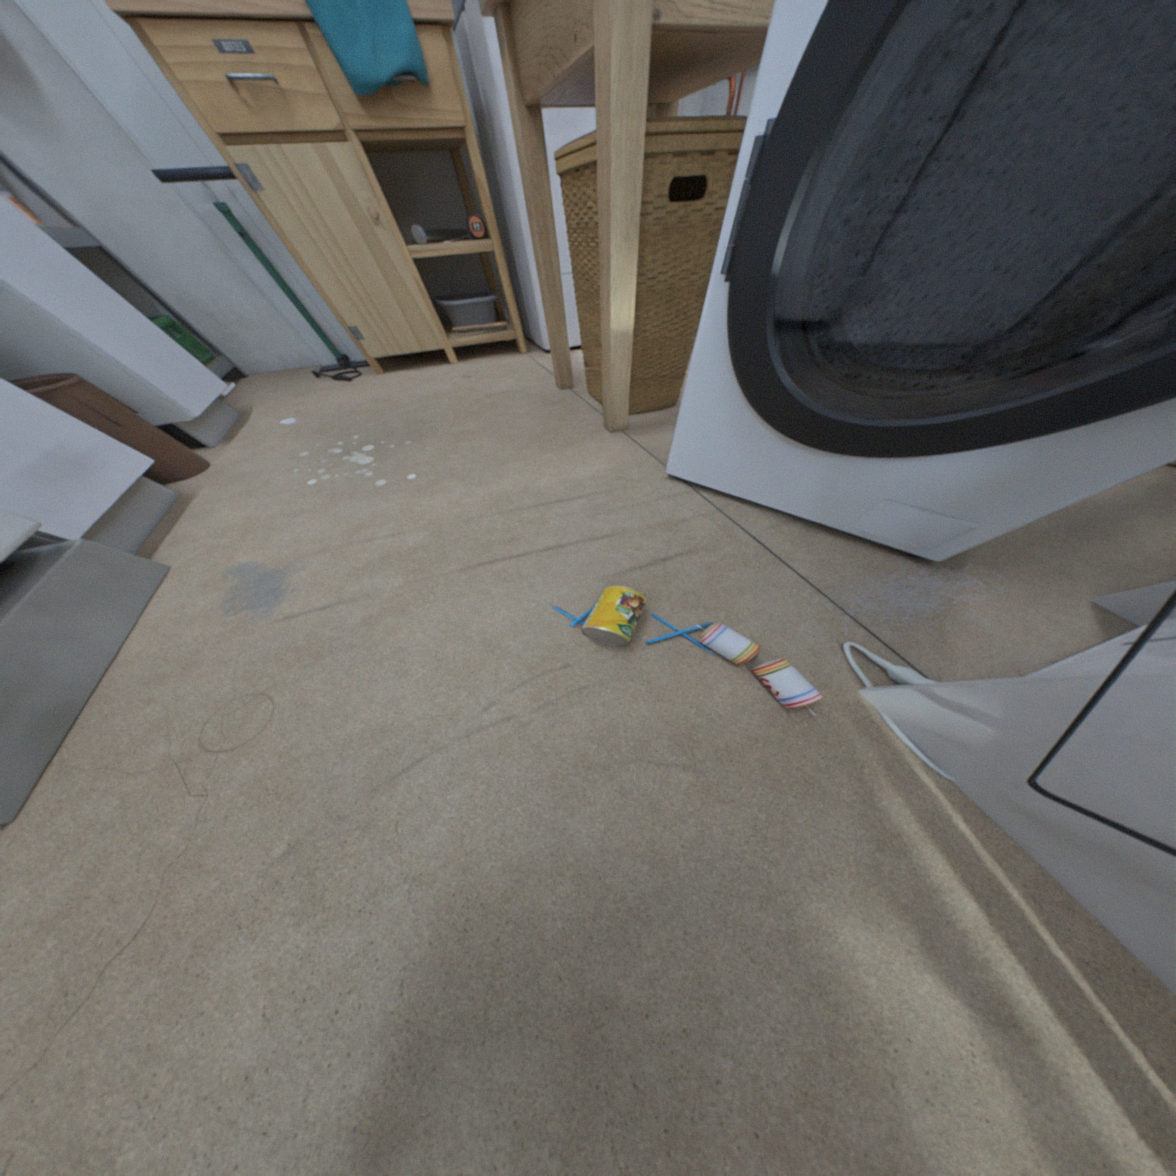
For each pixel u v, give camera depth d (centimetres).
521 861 30.4
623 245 53.0
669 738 36.8
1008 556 52.1
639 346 77.1
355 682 43.4
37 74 80.9
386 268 108.4
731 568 53.5
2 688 37.7
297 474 82.5
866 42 21.1
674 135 47.9
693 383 50.3
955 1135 20.5
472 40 82.3
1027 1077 21.7
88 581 49.0
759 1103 21.6
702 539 58.5
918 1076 21.9
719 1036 23.4
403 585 54.8
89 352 70.8
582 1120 21.5
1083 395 27.2
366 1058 23.6
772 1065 22.5
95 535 59.6
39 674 40.7
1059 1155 19.9
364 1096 22.5
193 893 30.1
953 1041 22.8
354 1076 23.1
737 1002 24.4
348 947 27.3
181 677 45.2
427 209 119.9
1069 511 58.5
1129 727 19.6
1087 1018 23.1
